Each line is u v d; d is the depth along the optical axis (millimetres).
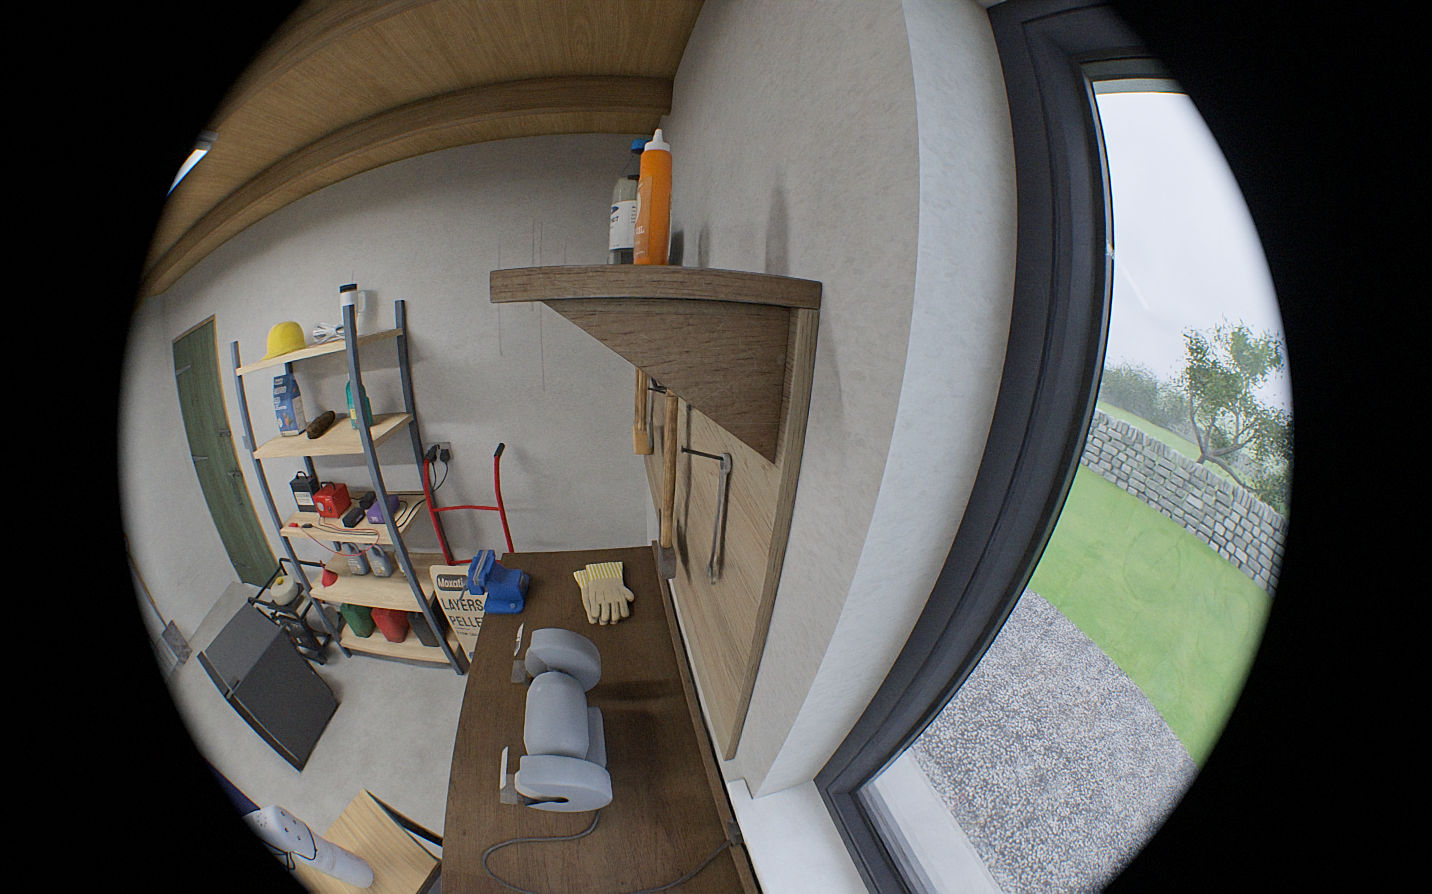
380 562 1302
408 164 939
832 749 357
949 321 165
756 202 328
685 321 233
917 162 130
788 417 265
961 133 125
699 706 742
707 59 445
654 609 1012
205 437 805
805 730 300
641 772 554
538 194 1184
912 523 212
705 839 424
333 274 987
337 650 1230
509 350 1387
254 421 997
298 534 951
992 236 153
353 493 1333
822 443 251
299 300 945
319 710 783
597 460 1662
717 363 249
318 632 1211
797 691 282
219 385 802
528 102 703
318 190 783
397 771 808
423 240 1103
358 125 518
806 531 276
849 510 221
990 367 185
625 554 1242
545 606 969
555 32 482
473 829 344
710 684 541
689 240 637
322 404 1163
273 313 891
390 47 292
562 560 1175
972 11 85
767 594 327
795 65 207
